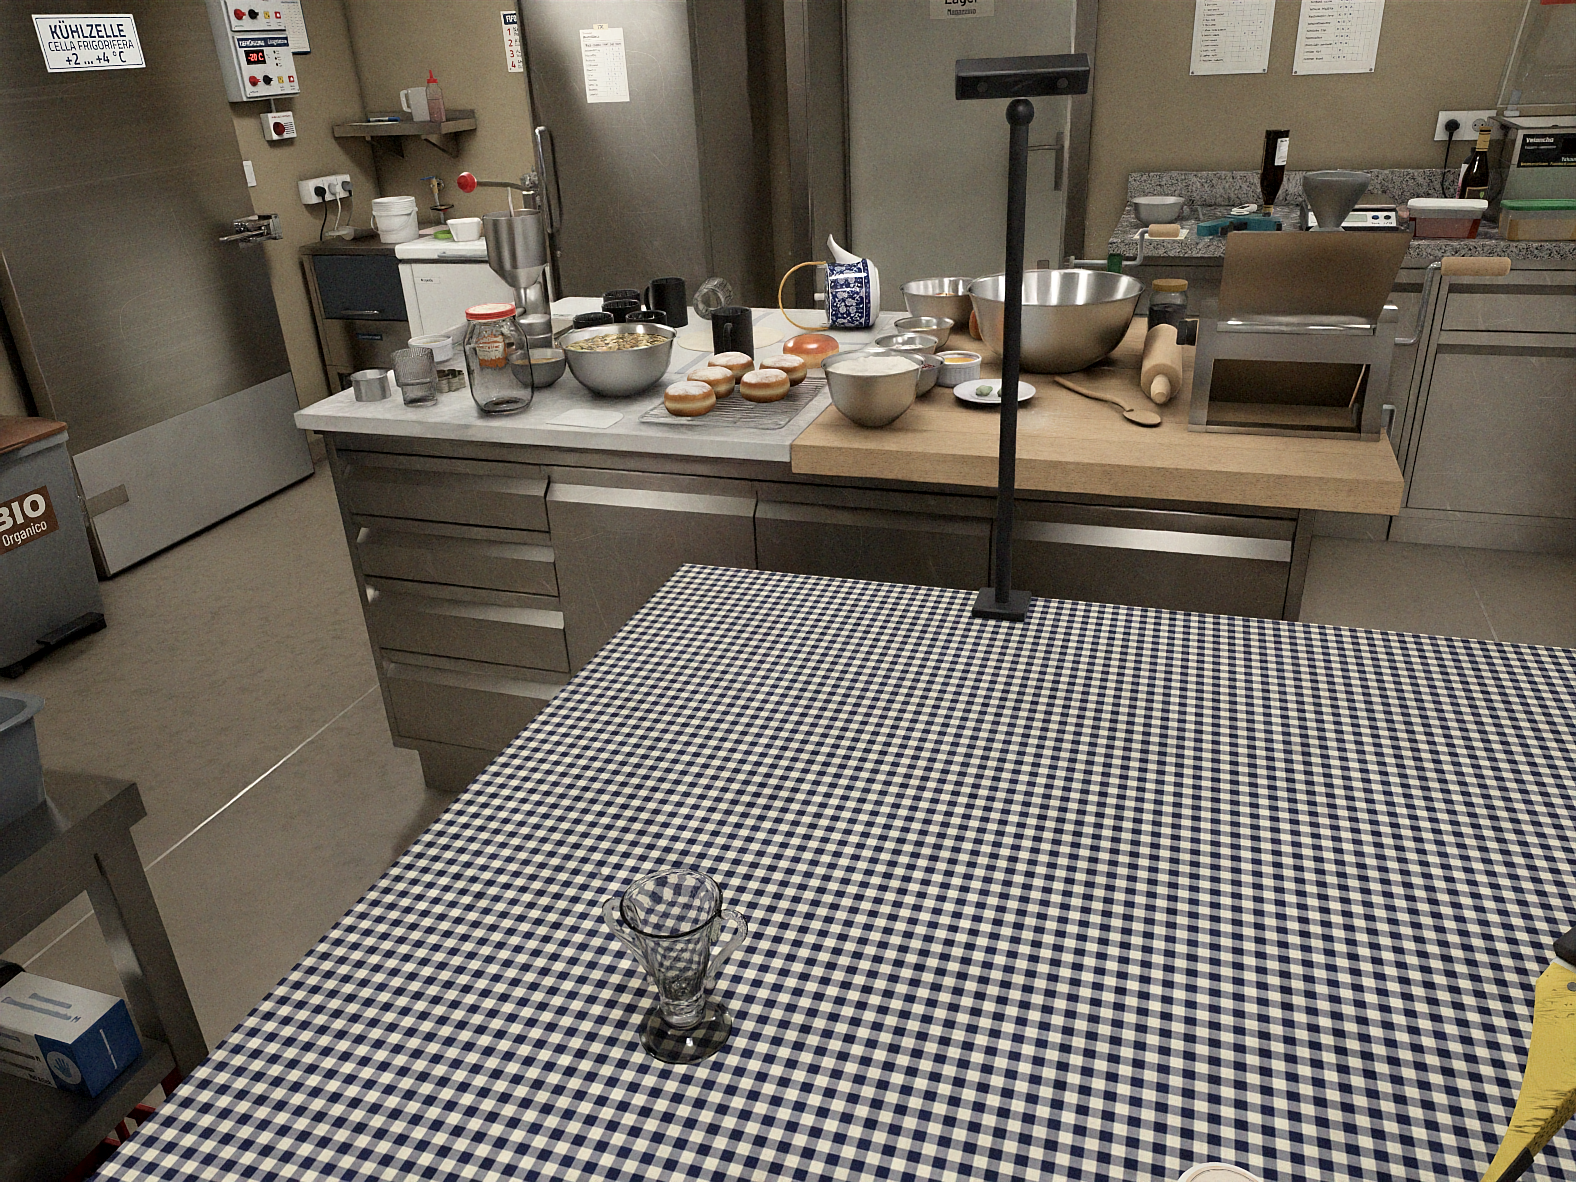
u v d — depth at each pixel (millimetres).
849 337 2471
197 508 4063
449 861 985
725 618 1370
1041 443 1798
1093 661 1238
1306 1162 690
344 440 2194
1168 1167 692
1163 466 1682
